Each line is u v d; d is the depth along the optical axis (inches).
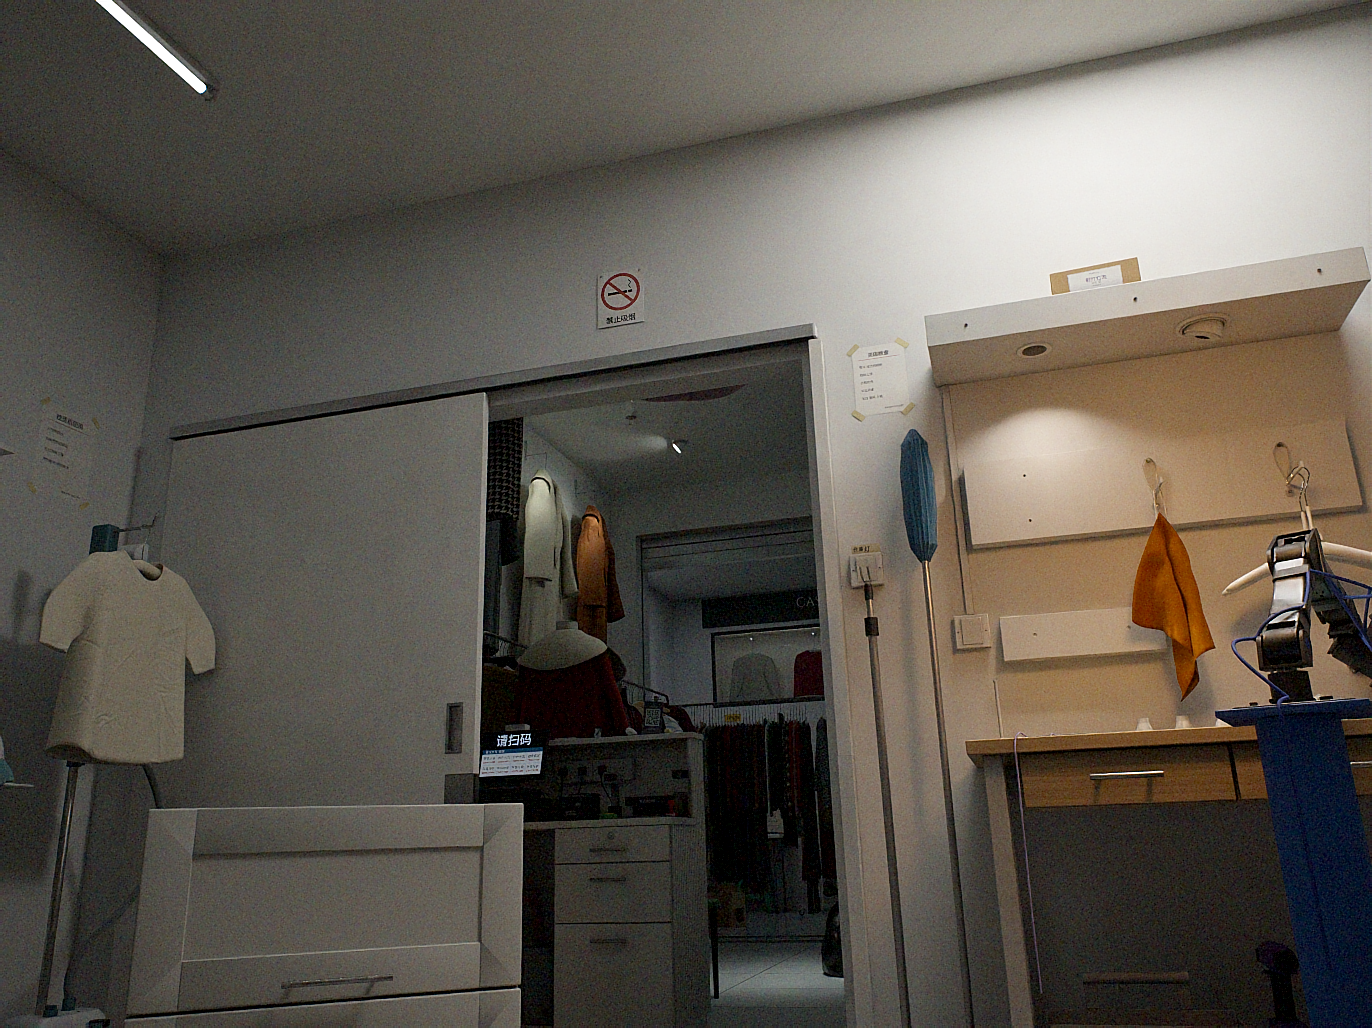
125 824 132.51
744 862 313.11
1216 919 96.42
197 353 150.71
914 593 112.36
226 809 86.76
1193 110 118.27
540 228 139.53
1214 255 113.13
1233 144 115.89
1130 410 111.17
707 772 311.51
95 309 144.11
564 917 154.20
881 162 127.72
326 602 130.86
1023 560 110.08
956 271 121.07
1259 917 95.52
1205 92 118.45
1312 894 69.56
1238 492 104.06
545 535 254.99
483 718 206.04
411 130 131.81
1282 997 85.68
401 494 132.07
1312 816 70.42
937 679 105.03
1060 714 104.96
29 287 134.34
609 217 136.86
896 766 108.05
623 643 317.45
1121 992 96.97
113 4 108.41
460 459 131.01
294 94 124.94
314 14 113.17
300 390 143.55
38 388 133.89
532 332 135.37
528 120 130.68
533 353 134.45
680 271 131.57
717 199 132.92
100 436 142.44
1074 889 100.37
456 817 93.17
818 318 124.41
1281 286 99.35
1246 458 104.71
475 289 139.82
